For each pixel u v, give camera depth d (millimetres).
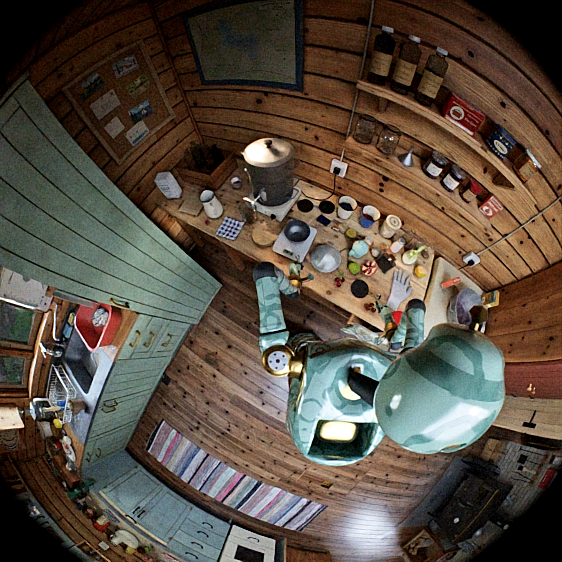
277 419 1487
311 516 1076
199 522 854
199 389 1588
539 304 410
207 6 248
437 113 350
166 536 507
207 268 1932
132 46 340
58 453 561
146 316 1013
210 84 738
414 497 992
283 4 233
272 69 570
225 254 1965
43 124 153
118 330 879
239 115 932
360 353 398
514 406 638
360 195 1068
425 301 933
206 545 585
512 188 313
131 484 884
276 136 985
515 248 541
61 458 521
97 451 800
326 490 1200
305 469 1305
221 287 1865
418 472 1128
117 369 910
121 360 920
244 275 1888
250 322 1754
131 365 1035
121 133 716
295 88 625
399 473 1169
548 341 284
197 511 995
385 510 991
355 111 620
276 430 1451
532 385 392
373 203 1061
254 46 467
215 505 1155
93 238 526
